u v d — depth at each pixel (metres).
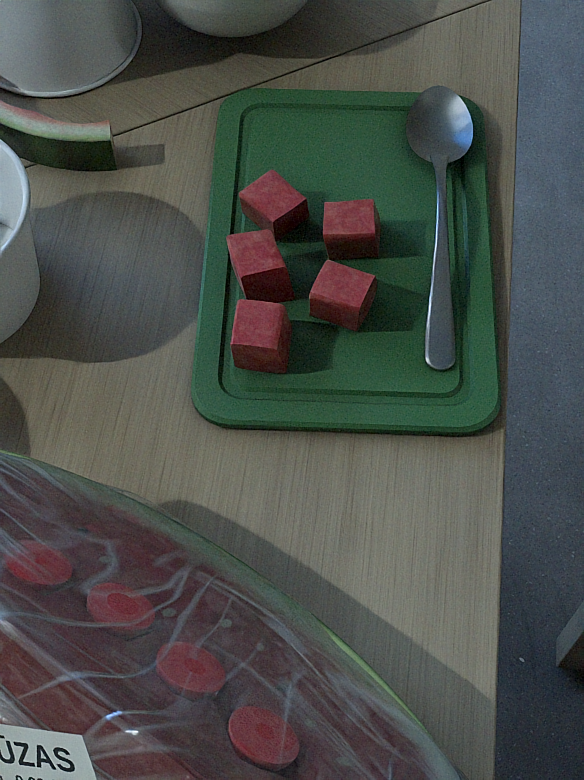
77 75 0.683
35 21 0.645
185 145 0.670
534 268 1.555
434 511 0.549
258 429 0.572
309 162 0.652
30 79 0.681
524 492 1.382
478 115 0.670
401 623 0.520
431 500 0.552
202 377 0.579
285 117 0.670
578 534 1.354
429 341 0.587
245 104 0.676
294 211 0.609
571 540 1.350
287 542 0.541
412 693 0.504
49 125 0.644
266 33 0.718
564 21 1.801
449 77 0.697
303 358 0.584
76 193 0.652
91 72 0.686
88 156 0.649
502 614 1.304
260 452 0.566
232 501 0.552
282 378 0.578
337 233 0.594
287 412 0.568
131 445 0.568
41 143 0.645
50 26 0.650
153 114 0.683
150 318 0.607
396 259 0.616
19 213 0.607
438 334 0.589
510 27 0.719
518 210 1.607
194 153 0.667
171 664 0.408
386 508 0.550
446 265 0.600
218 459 0.564
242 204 0.621
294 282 0.609
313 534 0.543
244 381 0.577
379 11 0.727
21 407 0.579
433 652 0.513
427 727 0.496
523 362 1.477
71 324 0.605
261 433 0.571
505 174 0.657
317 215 0.632
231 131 0.665
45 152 0.651
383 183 0.644
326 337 0.591
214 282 0.609
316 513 0.548
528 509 1.371
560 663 1.252
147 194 0.651
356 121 0.668
